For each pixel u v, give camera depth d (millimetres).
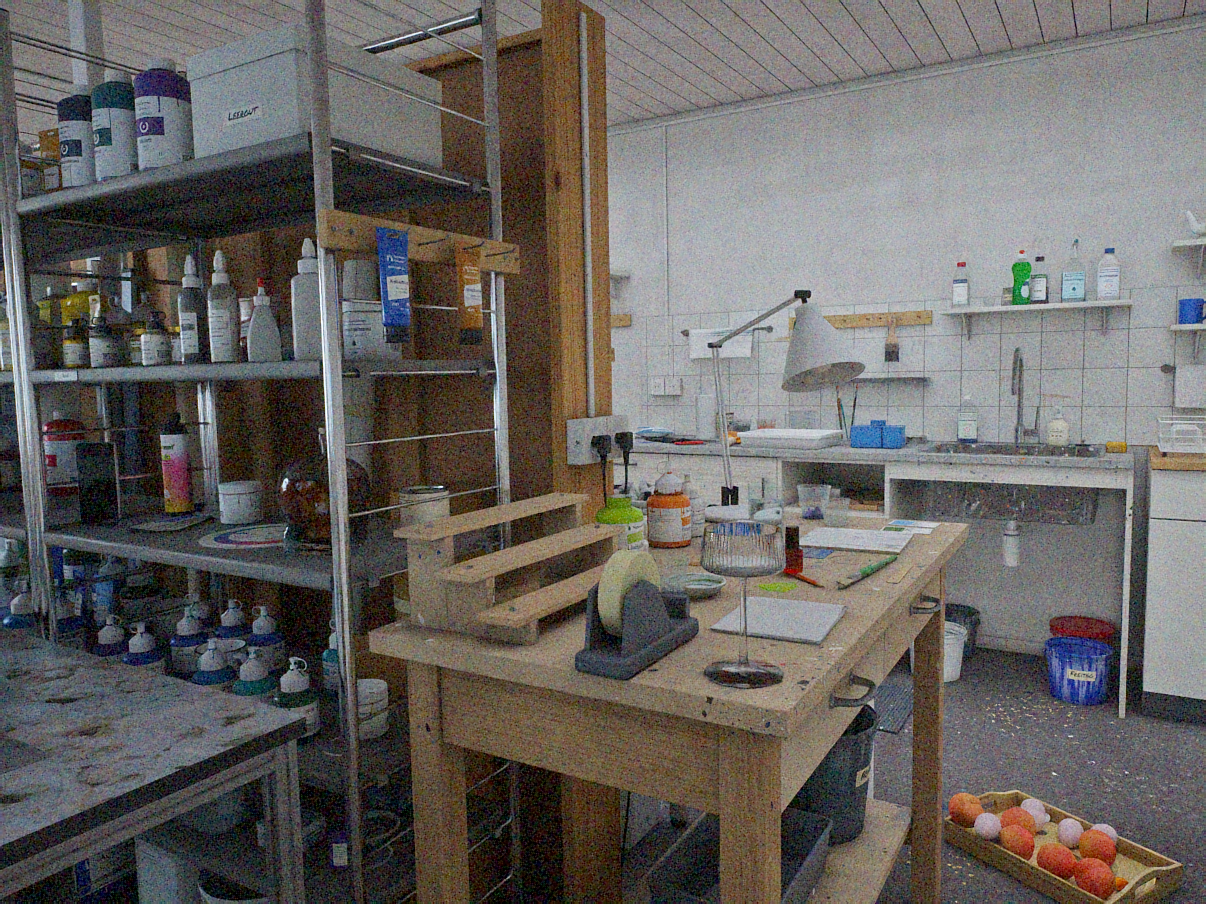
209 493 1942
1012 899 1994
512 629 1127
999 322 3619
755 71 3702
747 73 3725
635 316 4510
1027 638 3676
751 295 4174
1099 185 3396
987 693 3247
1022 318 3573
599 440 1613
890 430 3472
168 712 1174
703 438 4192
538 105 1788
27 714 1177
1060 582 3592
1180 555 2877
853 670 1264
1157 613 2926
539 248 1818
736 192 4167
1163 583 2909
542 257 1816
